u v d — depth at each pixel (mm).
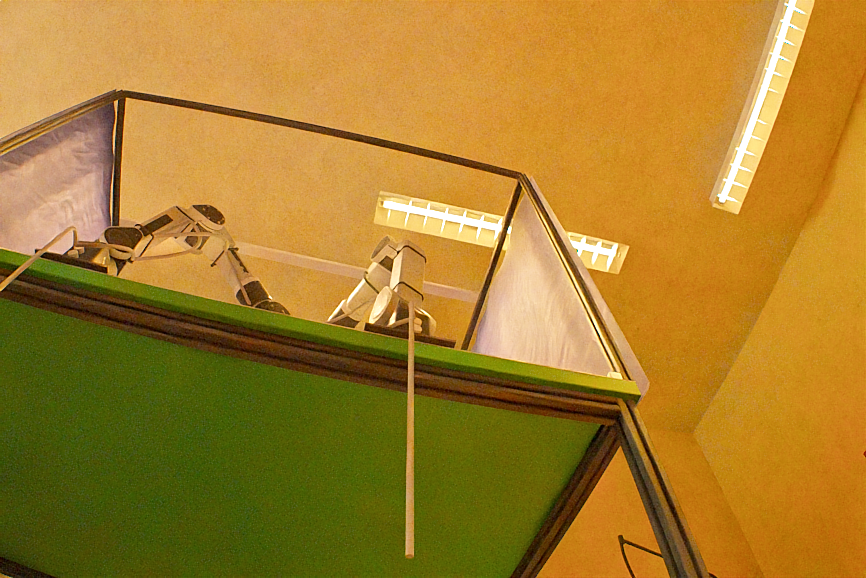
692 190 2765
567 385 787
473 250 2889
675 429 3541
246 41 2362
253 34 2350
